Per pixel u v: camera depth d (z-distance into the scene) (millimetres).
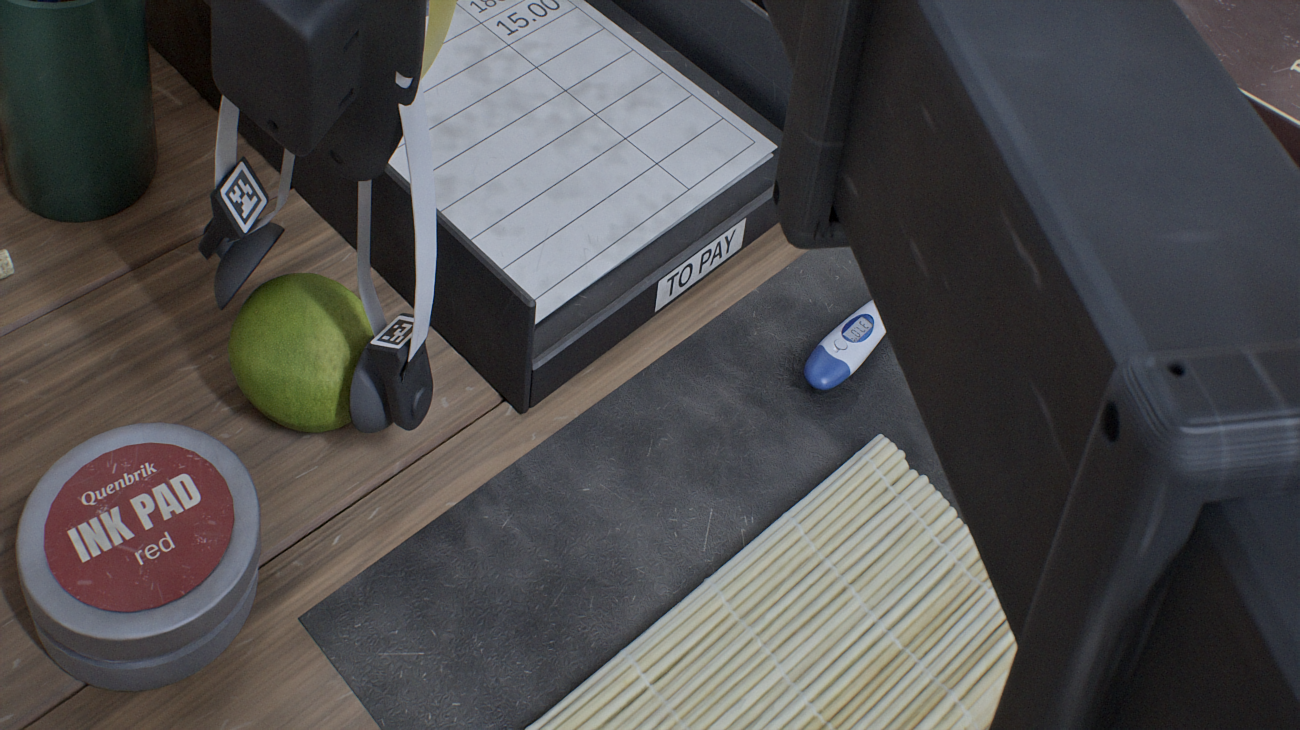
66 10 674
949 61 196
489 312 680
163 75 825
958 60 195
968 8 201
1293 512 143
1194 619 144
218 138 591
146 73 731
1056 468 172
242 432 661
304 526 631
